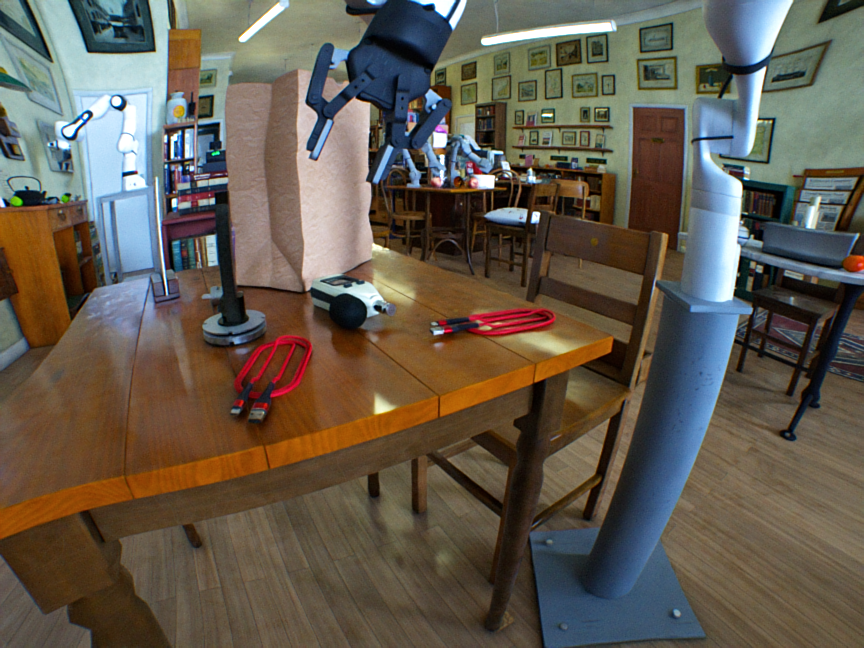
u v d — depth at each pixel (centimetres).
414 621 81.3
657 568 88.0
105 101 215.4
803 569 83.1
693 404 62.1
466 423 49.2
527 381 44.9
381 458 43.9
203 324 49.9
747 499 106.8
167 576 82.9
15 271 190.9
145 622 33.0
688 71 438.3
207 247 176.9
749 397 167.6
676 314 61.7
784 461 121.2
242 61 770.8
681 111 468.3
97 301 64.1
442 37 33.6
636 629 72.2
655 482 68.9
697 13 404.3
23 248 189.9
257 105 60.7
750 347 166.7
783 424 143.0
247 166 64.3
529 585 90.8
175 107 350.8
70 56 303.6
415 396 38.5
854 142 313.6
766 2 36.3
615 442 101.1
